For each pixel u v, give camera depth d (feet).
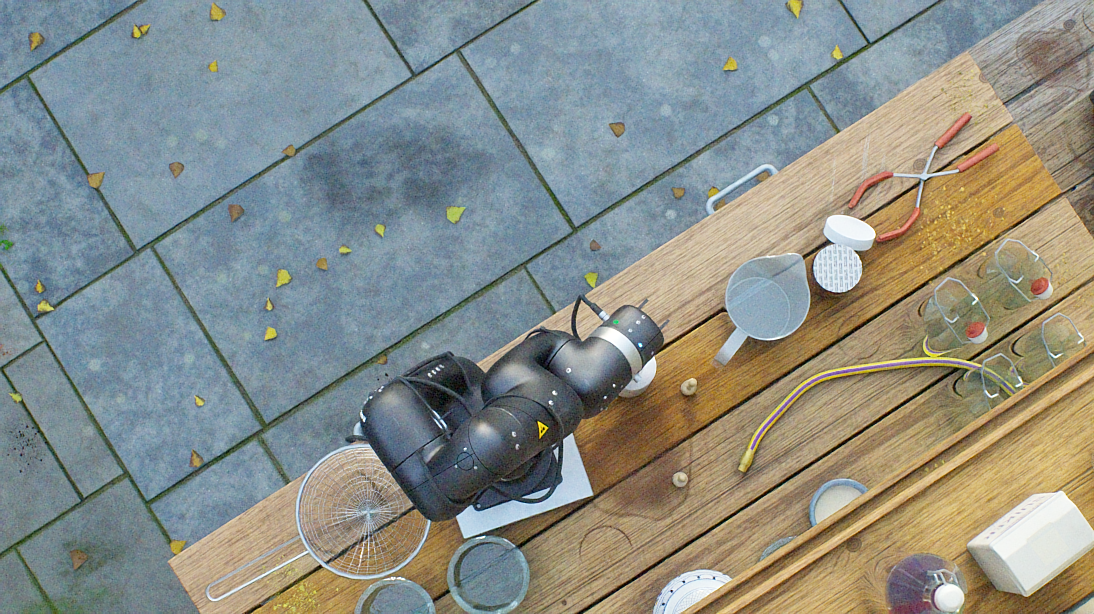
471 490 8.187
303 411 12.757
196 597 9.781
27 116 12.912
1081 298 9.924
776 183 9.969
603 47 12.961
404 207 12.869
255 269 12.833
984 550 7.108
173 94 12.927
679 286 9.923
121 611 12.636
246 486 12.706
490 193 12.877
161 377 12.766
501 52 12.955
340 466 9.840
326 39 12.961
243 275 12.830
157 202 12.866
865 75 12.959
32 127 12.906
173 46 12.955
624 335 8.793
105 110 12.917
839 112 12.936
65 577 12.653
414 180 12.884
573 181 12.886
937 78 10.019
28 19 12.969
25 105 12.918
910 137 9.992
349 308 12.810
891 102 10.007
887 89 12.950
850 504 8.424
